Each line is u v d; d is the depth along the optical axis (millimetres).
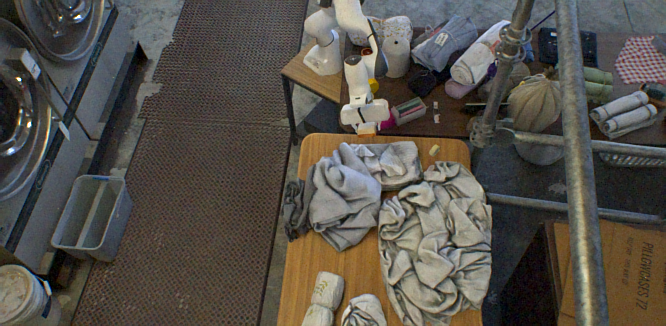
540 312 2229
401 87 2867
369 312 2089
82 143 3351
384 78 2908
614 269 2098
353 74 2153
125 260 3186
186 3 4440
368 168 2445
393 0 4356
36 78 2698
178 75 3994
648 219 2796
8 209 2694
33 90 2822
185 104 3832
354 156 2459
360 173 2396
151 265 3165
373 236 2358
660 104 2691
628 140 2610
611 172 3367
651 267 2096
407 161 2454
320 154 2614
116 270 3153
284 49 4092
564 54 1229
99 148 3551
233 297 3026
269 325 2935
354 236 2290
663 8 4157
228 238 3230
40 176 2938
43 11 2818
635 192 3281
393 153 2503
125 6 4473
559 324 1990
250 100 3825
